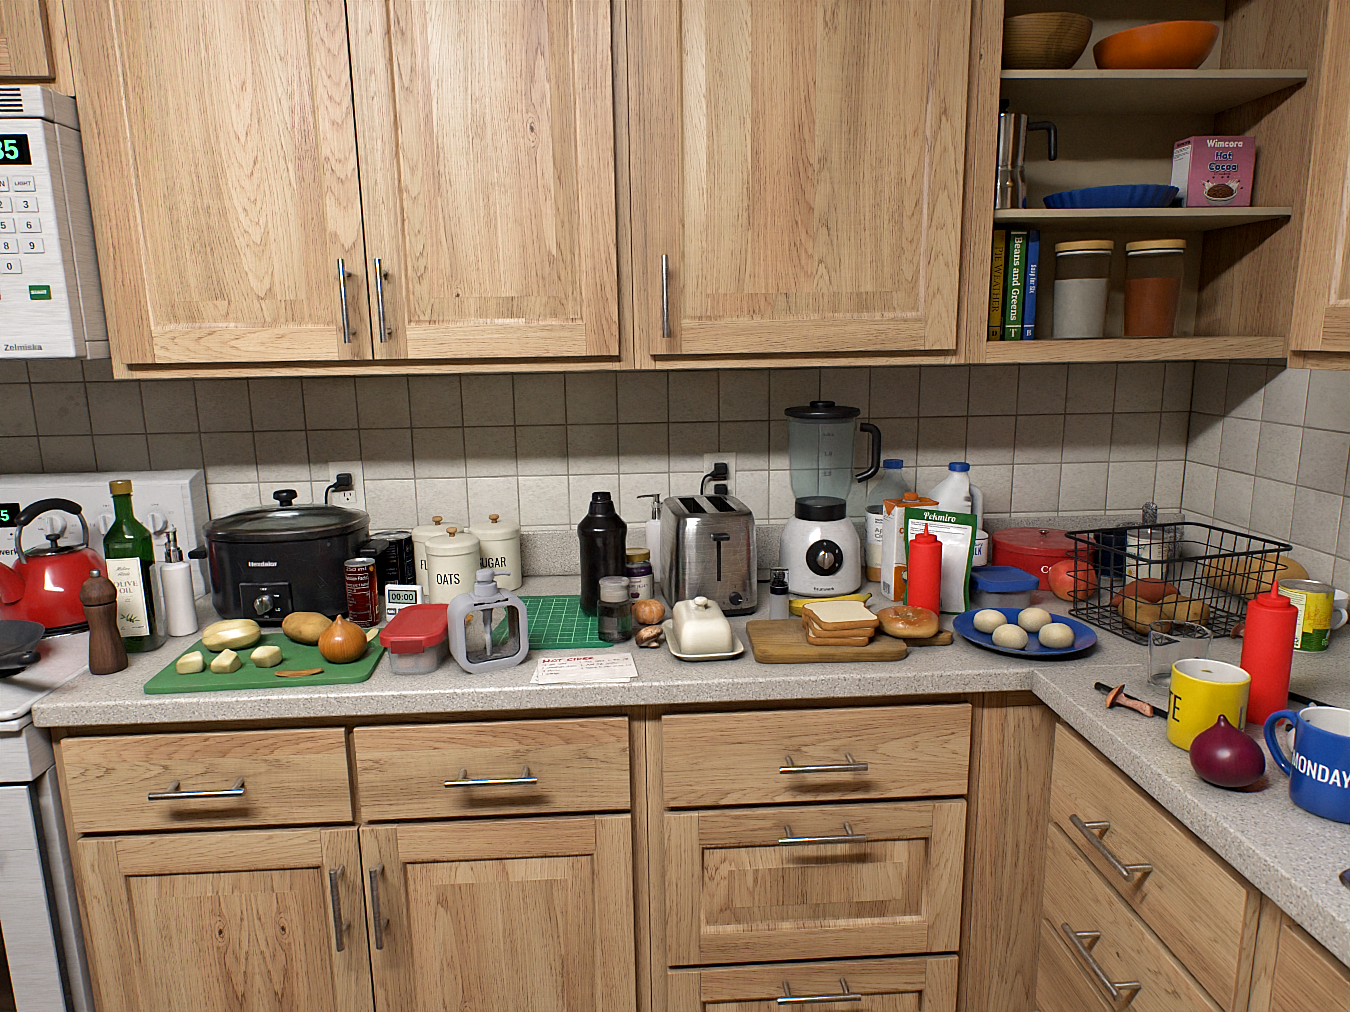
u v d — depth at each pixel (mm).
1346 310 1126
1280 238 1647
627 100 1474
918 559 1496
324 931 1398
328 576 1597
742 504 1695
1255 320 1717
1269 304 1679
